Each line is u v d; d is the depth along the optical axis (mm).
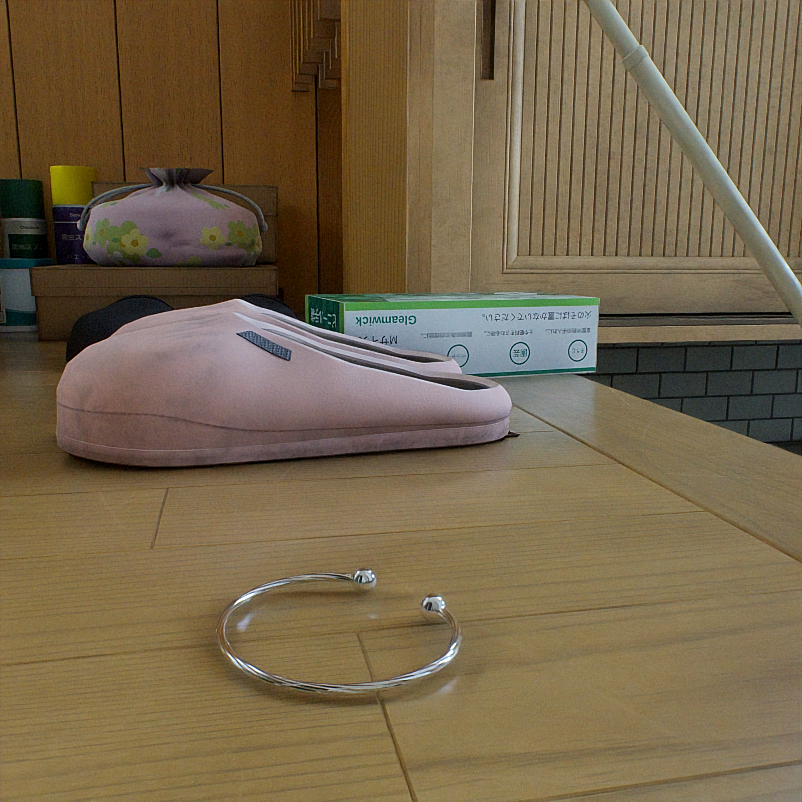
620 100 958
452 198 889
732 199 822
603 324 958
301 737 173
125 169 1244
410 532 300
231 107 1259
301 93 1277
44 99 1201
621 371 1487
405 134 791
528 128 940
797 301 843
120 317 721
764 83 993
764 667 204
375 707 185
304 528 304
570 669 202
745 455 418
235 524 308
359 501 337
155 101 1234
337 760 165
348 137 782
